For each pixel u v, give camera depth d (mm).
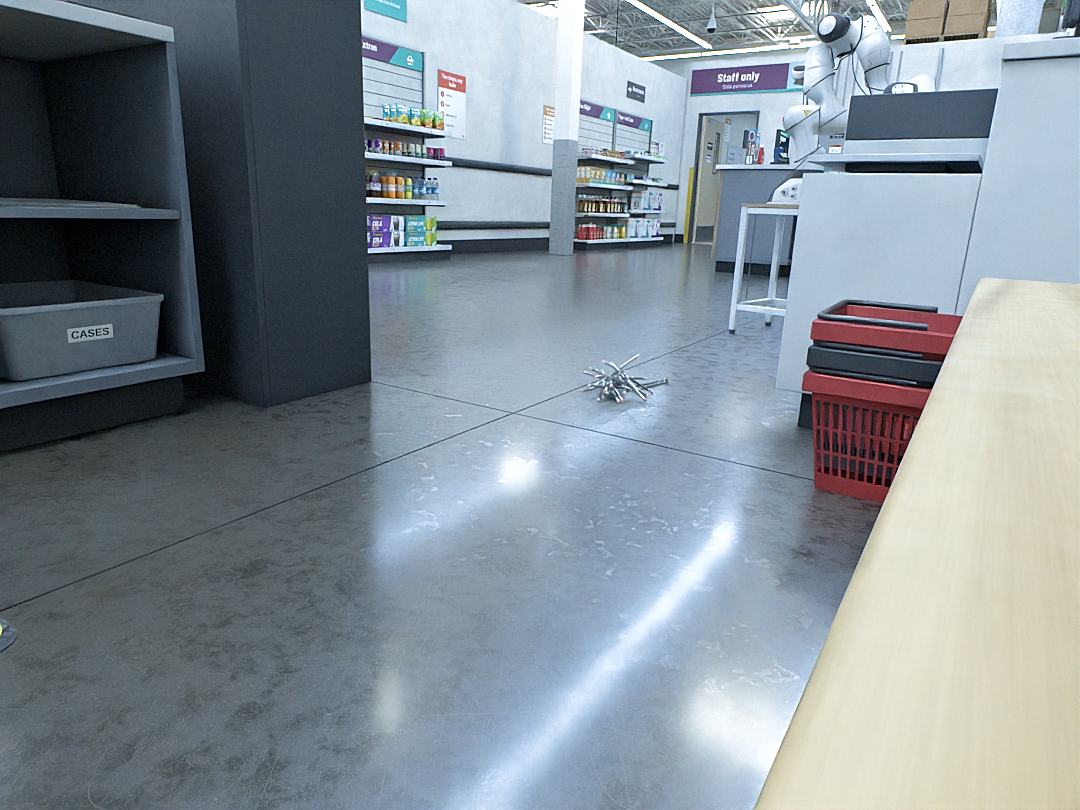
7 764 629
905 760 76
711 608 918
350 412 1712
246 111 1548
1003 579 116
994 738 80
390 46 6023
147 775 622
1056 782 74
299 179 1693
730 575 1004
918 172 1533
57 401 1441
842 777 74
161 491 1218
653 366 2343
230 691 732
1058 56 1305
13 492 1192
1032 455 179
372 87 5947
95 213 1404
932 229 1474
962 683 90
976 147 1834
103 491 1209
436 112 6258
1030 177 1366
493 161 7562
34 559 979
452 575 976
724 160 13561
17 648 788
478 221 7498
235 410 1695
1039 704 86
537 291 4324
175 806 592
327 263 1808
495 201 7712
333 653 799
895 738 80
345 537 1075
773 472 1413
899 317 1419
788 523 1181
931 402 234
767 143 10978
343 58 1740
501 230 7897
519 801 609
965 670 92
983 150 1828
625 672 784
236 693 729
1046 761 77
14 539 1032
